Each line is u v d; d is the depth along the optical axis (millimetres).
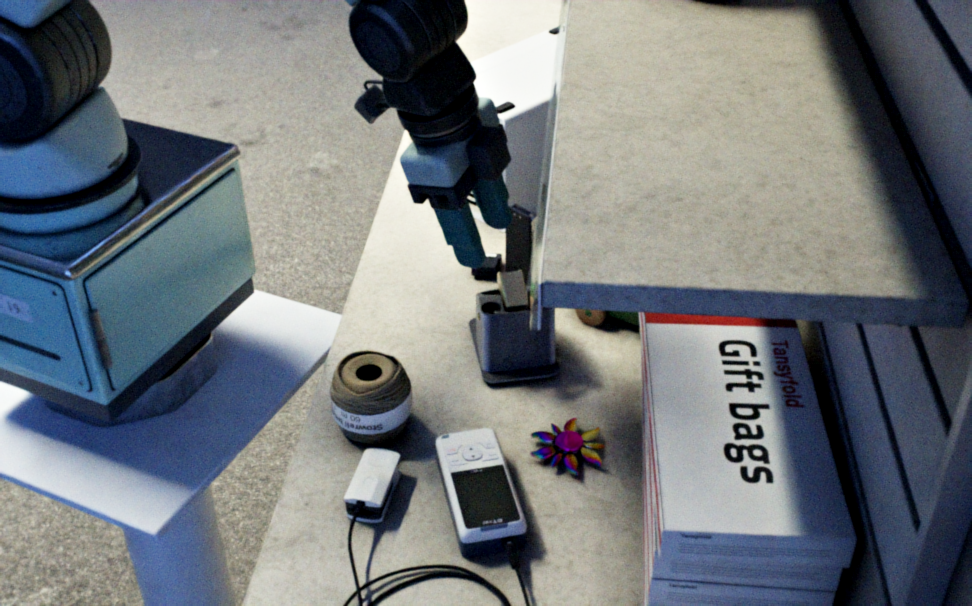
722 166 670
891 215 620
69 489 1080
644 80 773
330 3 4273
